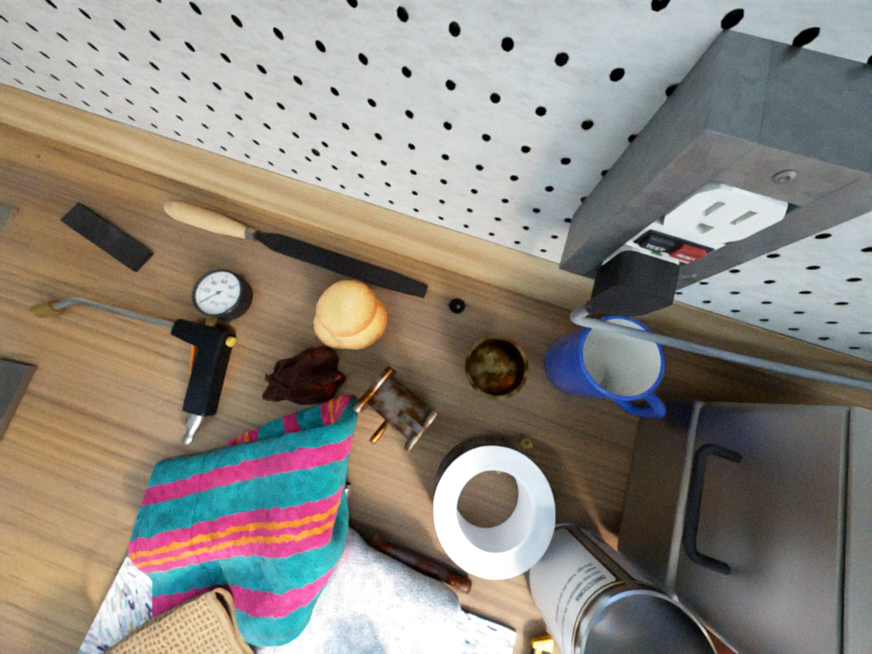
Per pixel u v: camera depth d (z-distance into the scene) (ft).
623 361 1.122
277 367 1.173
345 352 1.252
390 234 1.193
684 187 0.405
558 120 0.532
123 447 1.162
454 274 1.334
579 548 0.954
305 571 0.885
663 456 1.006
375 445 1.176
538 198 0.725
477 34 0.452
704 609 0.744
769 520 0.677
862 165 0.324
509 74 0.489
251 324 1.272
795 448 0.674
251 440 1.137
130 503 1.121
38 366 1.223
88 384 1.210
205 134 0.946
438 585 0.995
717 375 1.254
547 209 0.750
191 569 1.011
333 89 0.640
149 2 0.586
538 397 1.224
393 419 1.055
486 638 1.035
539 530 0.972
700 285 0.833
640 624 0.953
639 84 0.444
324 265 1.296
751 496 0.725
